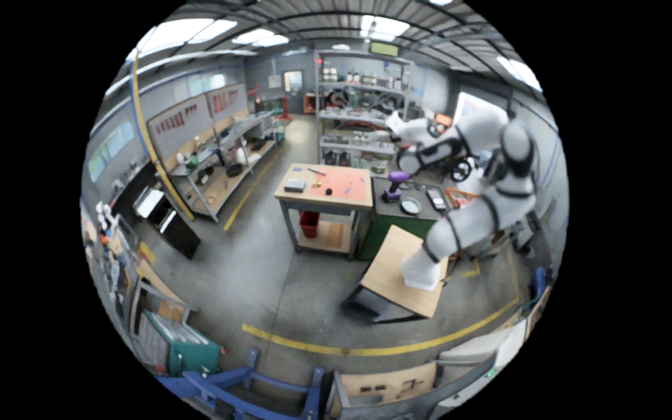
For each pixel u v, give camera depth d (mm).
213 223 1870
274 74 4846
